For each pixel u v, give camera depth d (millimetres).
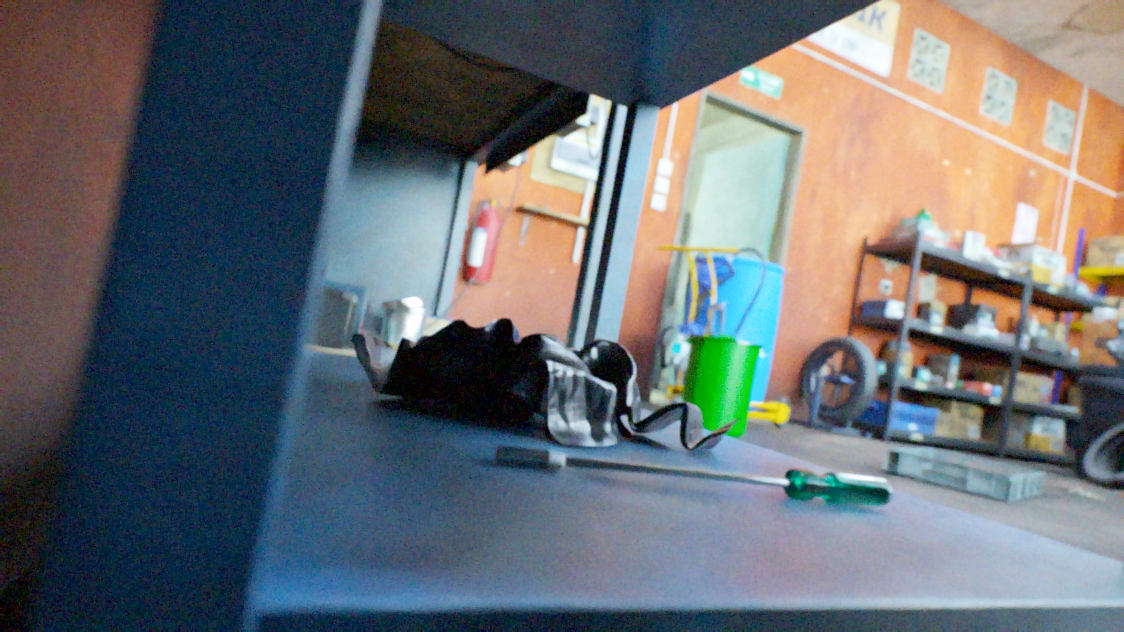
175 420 117
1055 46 5211
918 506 407
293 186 123
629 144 897
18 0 320
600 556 194
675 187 4014
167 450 117
